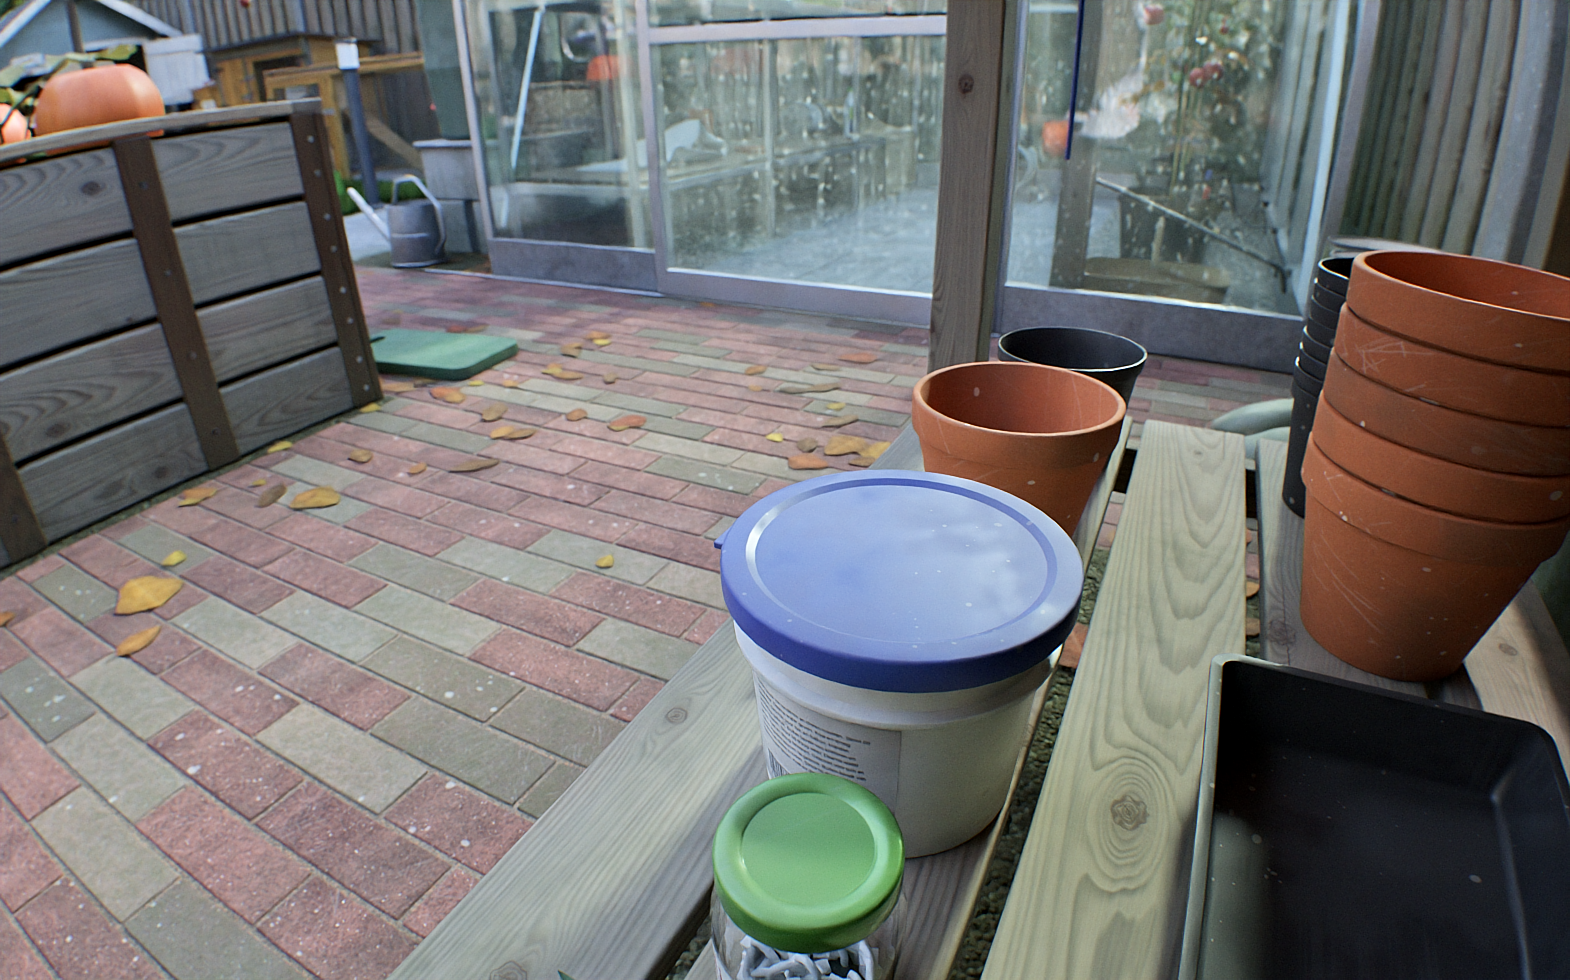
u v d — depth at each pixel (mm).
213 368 1291
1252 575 1011
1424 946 317
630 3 2684
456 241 2950
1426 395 396
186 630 925
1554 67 788
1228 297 2274
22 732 751
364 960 564
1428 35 1464
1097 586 1000
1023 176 4019
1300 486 656
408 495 1235
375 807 697
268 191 1312
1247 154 3833
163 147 1138
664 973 342
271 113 1276
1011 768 388
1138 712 466
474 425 1485
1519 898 328
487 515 1177
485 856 656
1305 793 402
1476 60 1146
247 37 6559
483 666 877
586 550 1087
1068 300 1844
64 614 949
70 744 744
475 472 1305
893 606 339
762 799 291
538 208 2897
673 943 345
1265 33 3573
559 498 1220
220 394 1306
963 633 322
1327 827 381
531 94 2727
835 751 350
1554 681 467
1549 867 315
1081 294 1826
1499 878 342
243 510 1195
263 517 1174
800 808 289
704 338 1945
